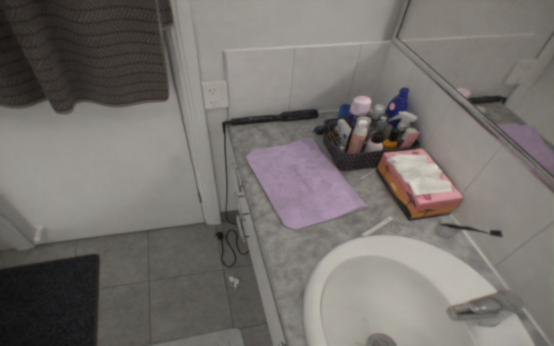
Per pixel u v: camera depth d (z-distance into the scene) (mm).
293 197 1039
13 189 1400
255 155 1158
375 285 959
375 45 1172
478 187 911
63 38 913
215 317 1521
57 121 1185
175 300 1567
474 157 907
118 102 1066
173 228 1835
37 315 1497
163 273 1655
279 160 1147
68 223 1643
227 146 1434
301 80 1230
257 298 1587
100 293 1577
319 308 809
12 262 1667
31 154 1276
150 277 1639
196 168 1491
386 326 906
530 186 765
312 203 1026
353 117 1109
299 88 1256
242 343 1442
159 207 1677
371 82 1297
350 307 930
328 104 1344
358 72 1249
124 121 1237
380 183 1109
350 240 942
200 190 1617
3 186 1376
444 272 881
